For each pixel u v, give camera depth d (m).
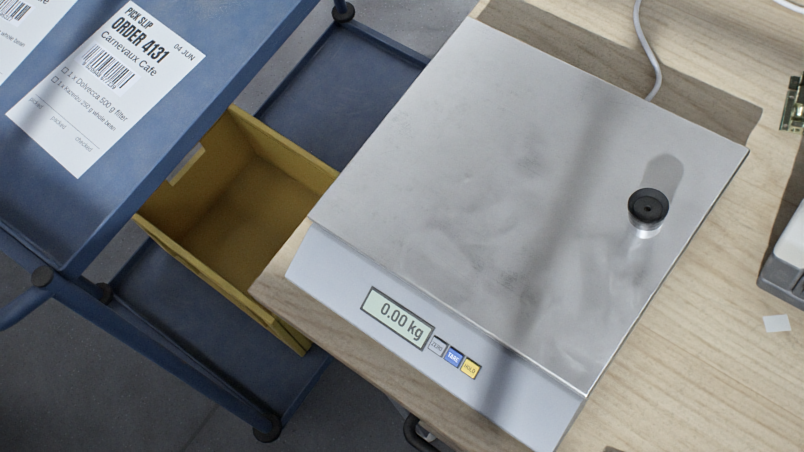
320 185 1.764
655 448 0.818
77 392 1.929
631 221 0.828
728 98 0.961
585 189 0.879
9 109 1.084
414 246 0.885
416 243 0.886
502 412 0.833
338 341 0.919
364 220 0.909
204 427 1.842
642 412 0.833
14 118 1.075
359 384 1.822
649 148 0.886
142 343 1.132
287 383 1.702
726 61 0.982
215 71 1.053
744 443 0.806
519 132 0.921
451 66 0.973
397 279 0.890
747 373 0.832
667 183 0.866
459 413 0.863
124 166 1.016
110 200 0.999
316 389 1.834
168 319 1.809
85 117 1.056
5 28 1.144
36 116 1.070
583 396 0.794
